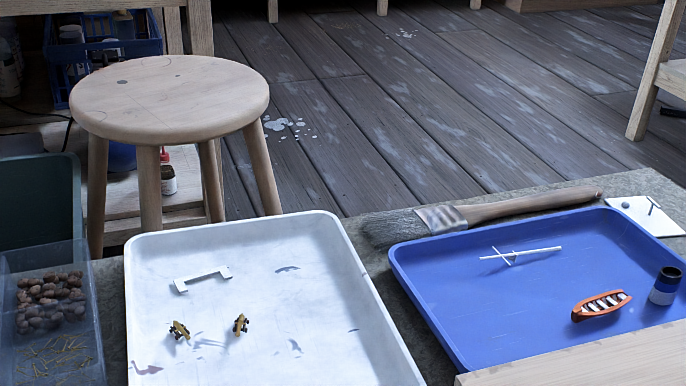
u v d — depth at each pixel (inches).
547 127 94.79
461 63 116.21
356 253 15.29
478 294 15.04
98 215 45.97
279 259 15.87
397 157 85.20
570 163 85.66
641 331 12.37
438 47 123.10
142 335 13.44
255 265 15.64
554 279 15.62
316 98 100.55
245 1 144.48
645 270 16.06
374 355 13.28
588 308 14.41
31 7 47.45
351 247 15.48
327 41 123.58
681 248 17.06
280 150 85.65
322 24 132.40
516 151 87.94
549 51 123.54
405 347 12.75
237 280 15.14
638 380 11.31
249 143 41.58
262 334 13.67
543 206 18.13
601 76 113.35
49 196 39.48
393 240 16.22
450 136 91.04
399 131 91.78
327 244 16.46
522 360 11.61
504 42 127.18
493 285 15.34
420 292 15.02
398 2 148.59
